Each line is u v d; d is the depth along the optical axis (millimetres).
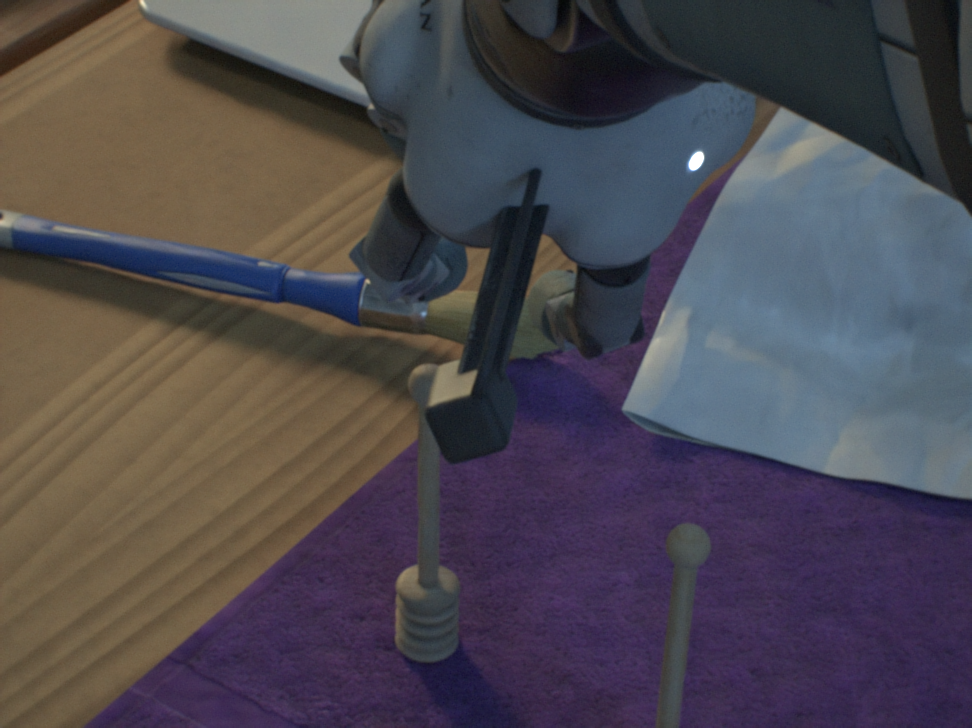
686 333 966
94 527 901
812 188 969
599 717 828
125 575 882
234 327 997
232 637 853
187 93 1133
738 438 938
